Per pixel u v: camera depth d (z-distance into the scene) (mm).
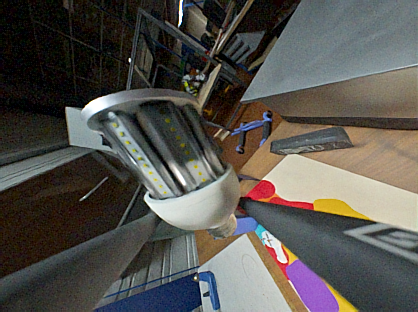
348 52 101
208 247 473
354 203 179
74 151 1655
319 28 135
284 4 1281
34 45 3477
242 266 298
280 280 231
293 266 219
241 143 1463
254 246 292
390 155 166
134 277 677
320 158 238
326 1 138
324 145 204
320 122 241
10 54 3140
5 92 1926
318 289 183
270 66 197
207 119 3762
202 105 1471
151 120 56
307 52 139
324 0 142
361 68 89
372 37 89
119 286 626
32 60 3559
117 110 52
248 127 1459
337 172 208
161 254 828
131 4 3065
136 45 993
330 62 111
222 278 342
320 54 123
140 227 57
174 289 570
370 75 85
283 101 203
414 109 116
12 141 1424
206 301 369
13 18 2964
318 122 245
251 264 279
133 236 51
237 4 1119
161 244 889
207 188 64
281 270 233
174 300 536
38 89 2480
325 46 121
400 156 159
